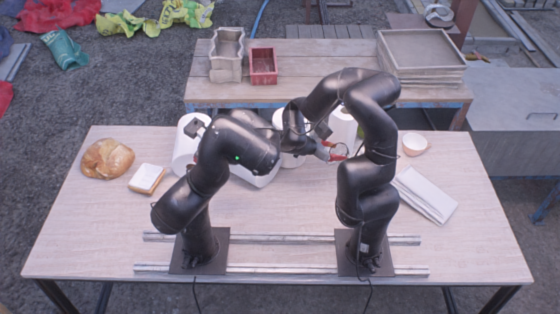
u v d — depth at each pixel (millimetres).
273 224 1448
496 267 1342
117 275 1300
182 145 1520
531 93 2069
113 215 1461
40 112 3083
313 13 4248
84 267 1316
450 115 2108
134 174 1598
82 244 1376
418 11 4094
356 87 988
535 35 3994
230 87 1790
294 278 1306
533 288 2154
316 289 2138
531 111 1968
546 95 2061
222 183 956
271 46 1906
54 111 3094
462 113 1829
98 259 1338
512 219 2468
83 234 1403
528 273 1328
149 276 1300
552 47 3889
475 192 1565
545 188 2644
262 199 1524
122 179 1579
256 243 1389
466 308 2075
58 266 1316
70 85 3324
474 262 1354
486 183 1598
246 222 1452
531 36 3978
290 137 1287
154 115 3079
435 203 1470
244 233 1384
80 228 1420
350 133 1546
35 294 2083
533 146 1962
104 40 3817
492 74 2180
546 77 2173
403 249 1386
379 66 1925
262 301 2087
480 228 1450
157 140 1733
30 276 1301
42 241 1380
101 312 1808
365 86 990
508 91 2076
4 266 2188
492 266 1345
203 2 4233
